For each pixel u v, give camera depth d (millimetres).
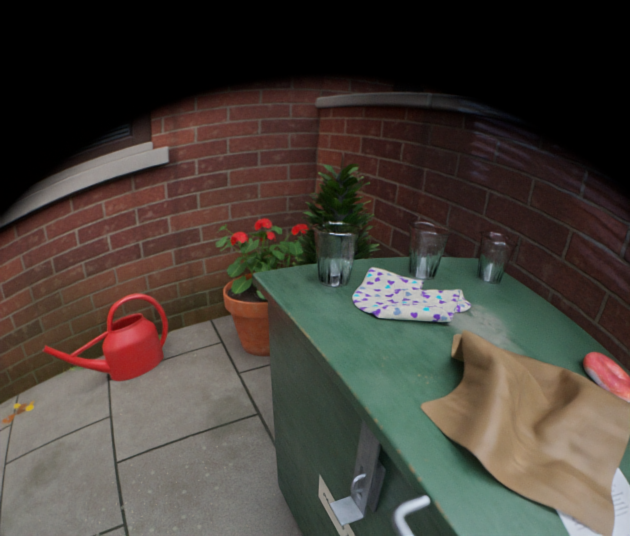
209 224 1132
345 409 464
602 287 479
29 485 1004
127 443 1103
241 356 1345
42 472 1033
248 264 1096
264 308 1133
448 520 307
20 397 1242
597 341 549
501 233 620
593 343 513
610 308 487
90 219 876
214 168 934
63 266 966
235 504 1002
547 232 518
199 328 1458
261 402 1210
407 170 734
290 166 1034
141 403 1201
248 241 1001
